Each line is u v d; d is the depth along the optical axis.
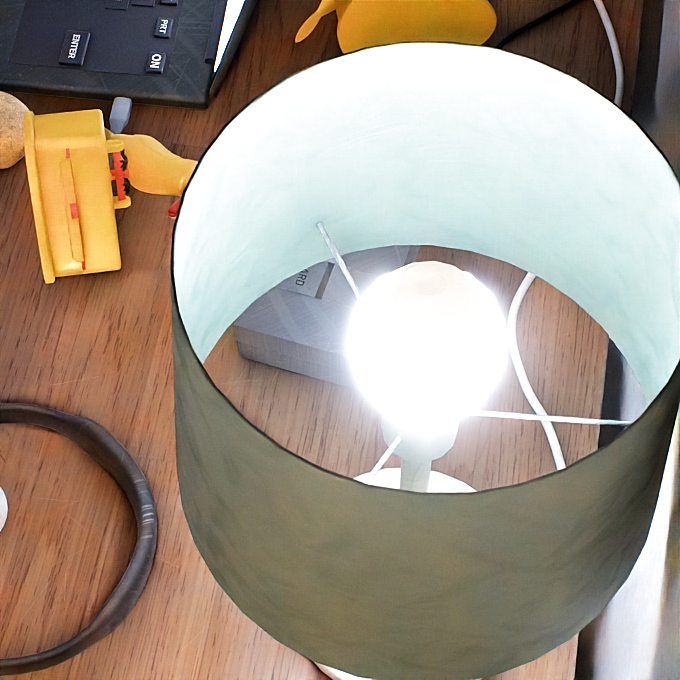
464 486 0.870
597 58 1.037
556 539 0.546
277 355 0.906
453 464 0.894
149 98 1.009
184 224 0.568
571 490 0.517
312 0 1.063
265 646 0.842
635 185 0.597
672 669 0.607
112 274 0.957
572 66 1.034
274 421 0.908
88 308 0.946
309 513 0.532
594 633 0.917
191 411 0.562
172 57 1.021
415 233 0.731
